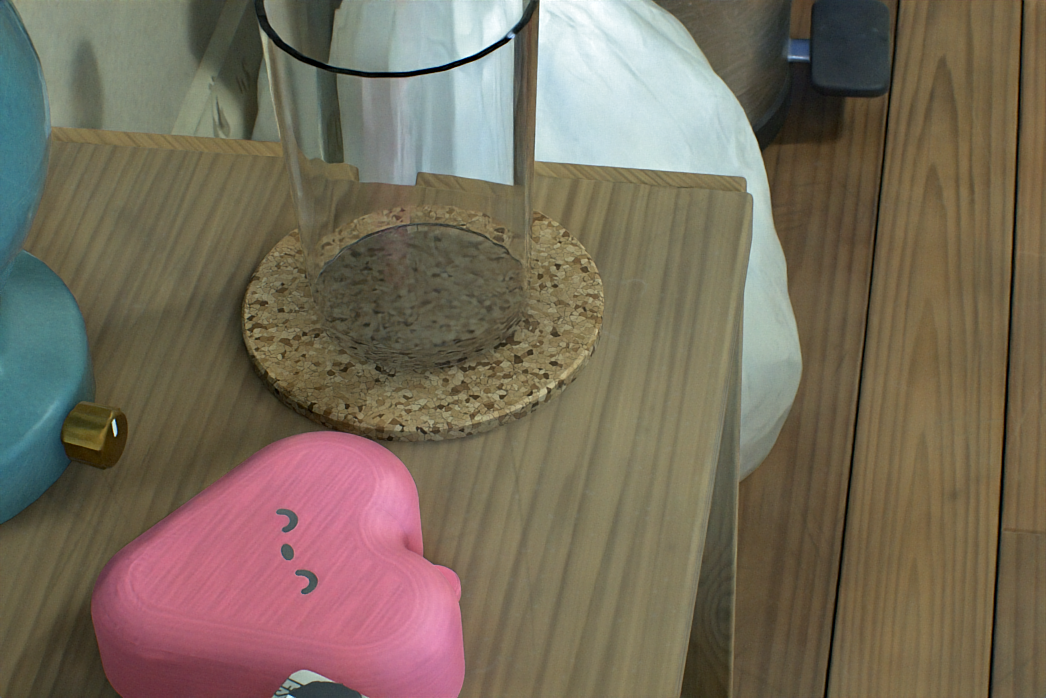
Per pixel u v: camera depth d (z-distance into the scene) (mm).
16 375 703
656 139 1323
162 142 822
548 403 731
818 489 1478
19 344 710
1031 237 1625
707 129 1354
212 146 820
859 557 1440
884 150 1709
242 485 674
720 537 896
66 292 733
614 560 688
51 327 719
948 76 1744
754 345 1370
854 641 1398
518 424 725
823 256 1618
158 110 1494
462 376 731
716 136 1361
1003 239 1624
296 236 775
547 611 676
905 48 1767
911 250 1620
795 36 1780
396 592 646
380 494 671
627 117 1312
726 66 1615
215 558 656
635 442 719
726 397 749
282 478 675
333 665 632
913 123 1709
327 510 666
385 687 632
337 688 558
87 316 762
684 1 1563
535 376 730
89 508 707
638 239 779
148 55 1465
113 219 793
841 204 1653
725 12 1587
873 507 1467
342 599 645
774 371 1386
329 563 653
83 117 1361
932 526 1455
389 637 636
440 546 694
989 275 1601
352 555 655
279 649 635
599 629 671
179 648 639
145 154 815
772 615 1412
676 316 754
